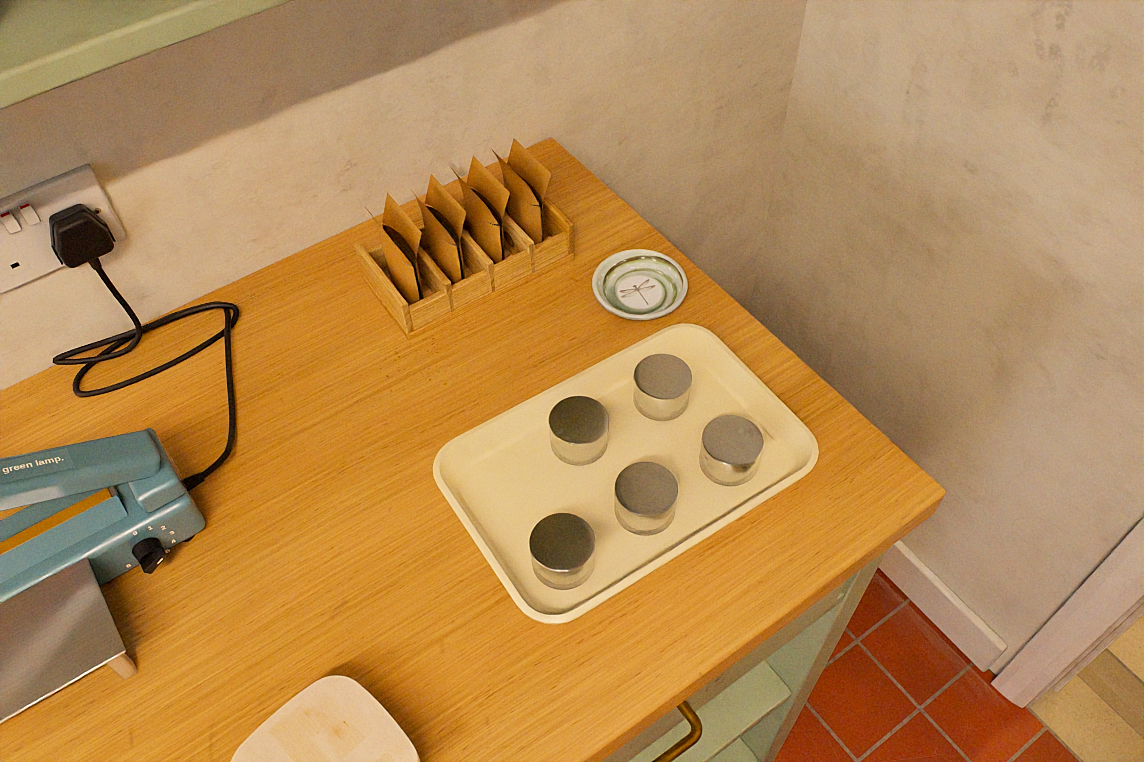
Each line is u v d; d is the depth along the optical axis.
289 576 0.775
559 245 0.966
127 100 0.797
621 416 0.867
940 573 1.616
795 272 1.561
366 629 0.745
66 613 0.699
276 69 0.862
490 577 0.771
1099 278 1.069
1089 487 1.233
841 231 1.414
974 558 1.515
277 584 0.771
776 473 0.825
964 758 1.533
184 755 0.685
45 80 0.555
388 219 0.918
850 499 0.810
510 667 0.724
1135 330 1.060
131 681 0.721
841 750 1.546
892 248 1.338
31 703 0.656
